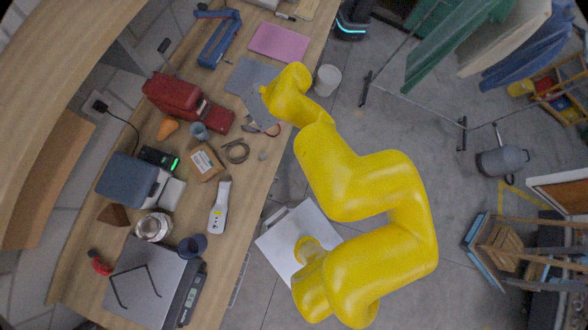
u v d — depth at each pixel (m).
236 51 0.919
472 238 1.726
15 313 0.393
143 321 0.578
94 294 0.607
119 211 0.657
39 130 0.242
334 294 0.211
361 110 2.012
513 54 1.078
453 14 1.159
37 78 0.252
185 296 0.625
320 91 1.891
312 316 0.341
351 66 2.132
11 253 0.388
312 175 0.252
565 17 0.708
